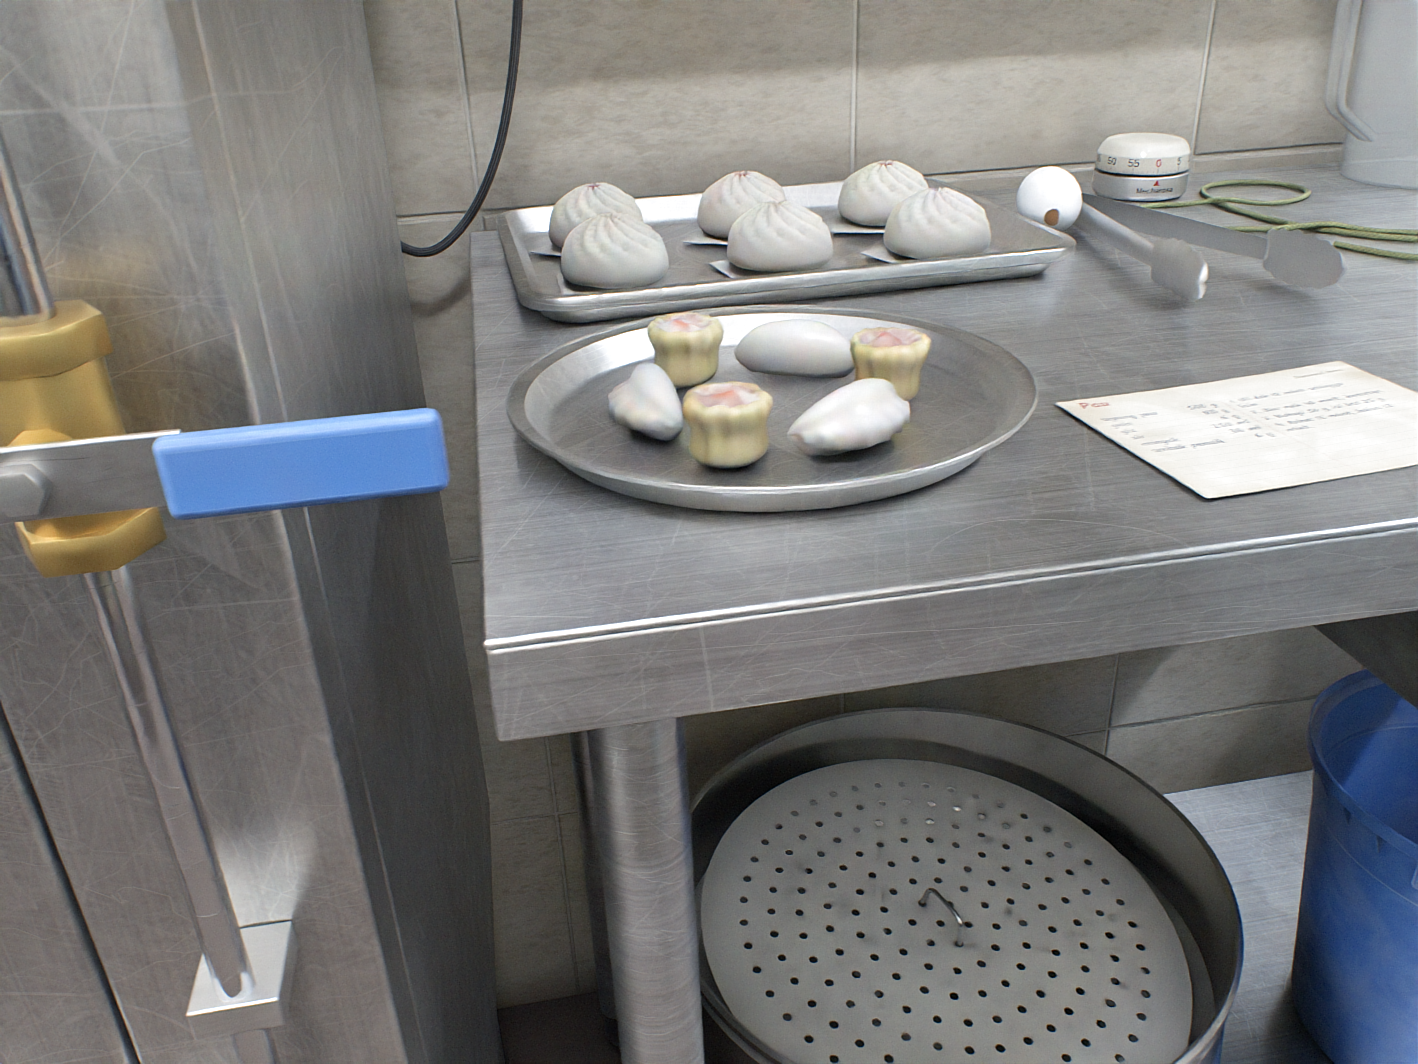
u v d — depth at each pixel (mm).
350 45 670
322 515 394
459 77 851
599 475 445
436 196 885
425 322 926
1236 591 405
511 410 491
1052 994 840
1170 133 969
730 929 872
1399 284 660
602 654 369
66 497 259
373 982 411
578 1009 1272
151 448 258
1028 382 496
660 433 485
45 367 259
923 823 980
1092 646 405
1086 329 611
